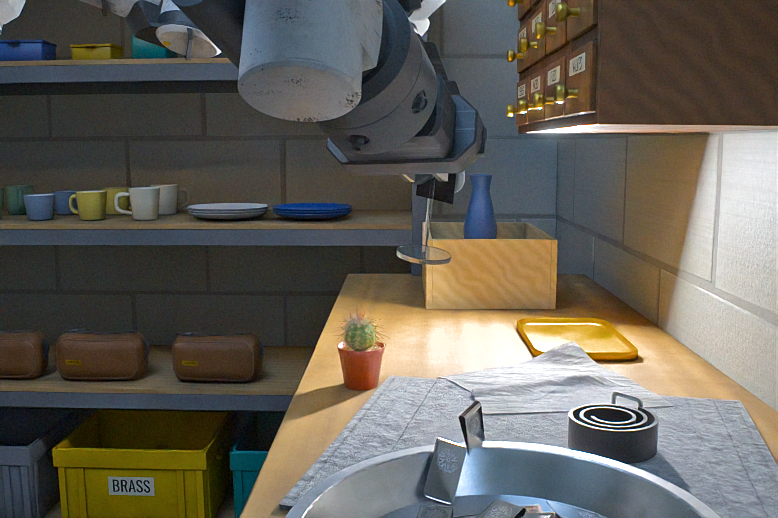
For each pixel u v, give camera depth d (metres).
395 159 0.570
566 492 0.600
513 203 2.168
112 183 2.178
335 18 0.383
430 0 0.646
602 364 1.046
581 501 0.592
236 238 1.766
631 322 1.297
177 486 1.909
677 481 0.665
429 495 0.596
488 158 2.152
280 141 2.157
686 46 0.731
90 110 2.150
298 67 0.371
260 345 1.872
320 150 2.156
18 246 2.206
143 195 1.831
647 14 0.728
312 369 1.024
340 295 1.537
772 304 0.879
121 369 1.854
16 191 1.995
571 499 0.596
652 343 1.156
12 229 1.774
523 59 1.172
